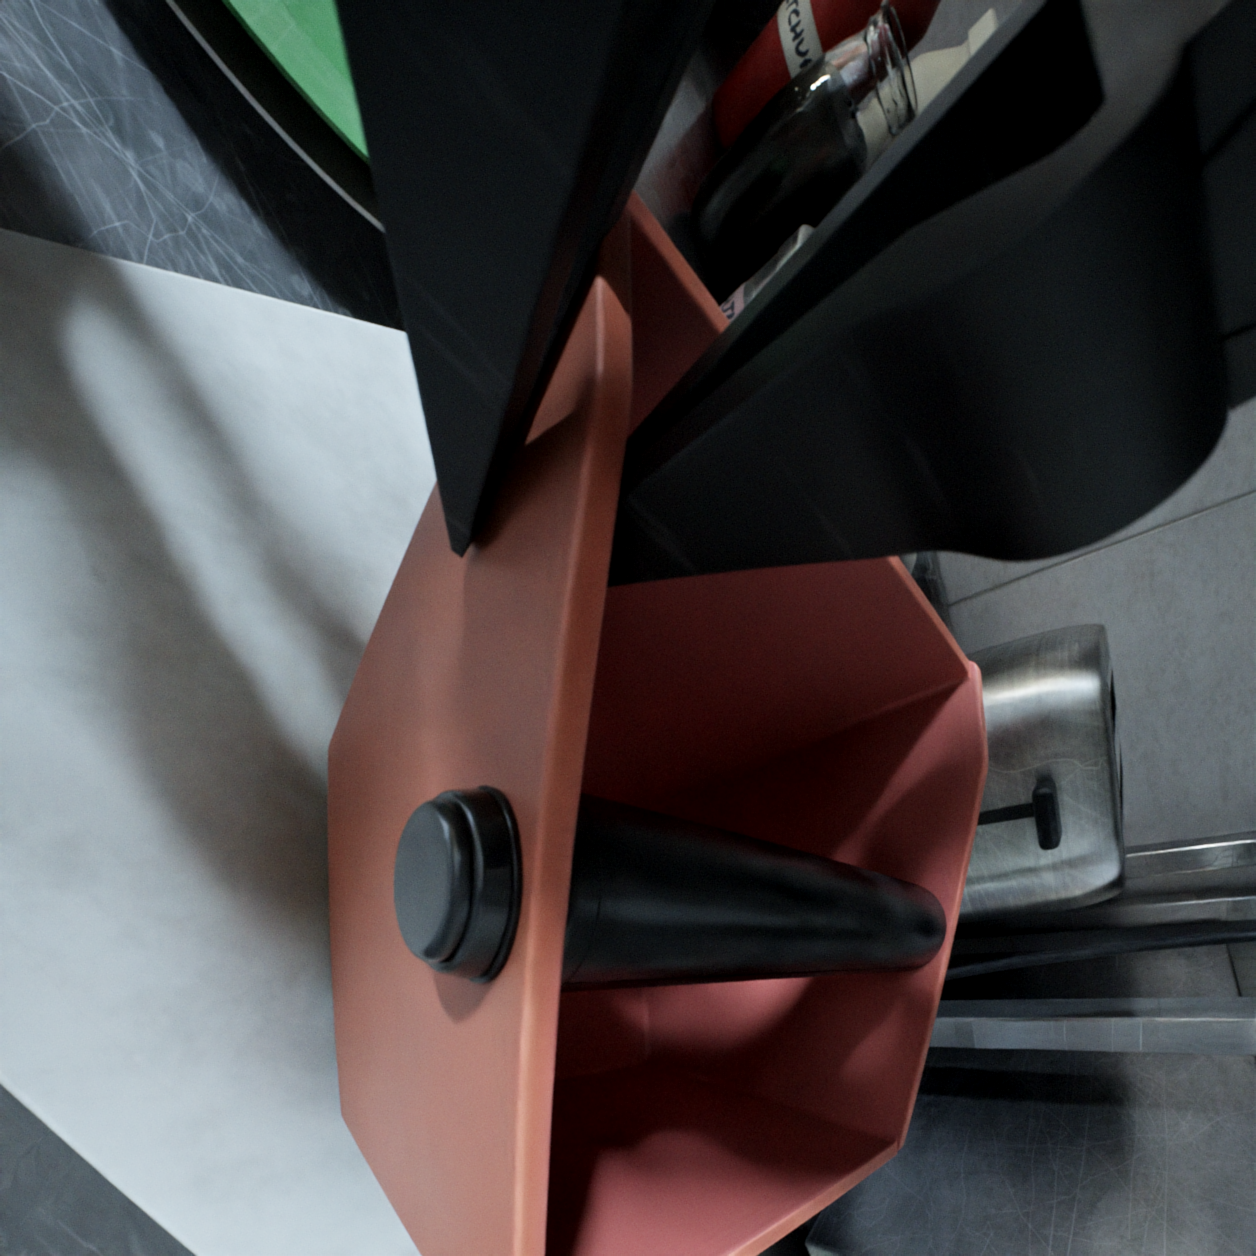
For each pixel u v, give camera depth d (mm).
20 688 101
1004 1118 401
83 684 109
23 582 101
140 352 113
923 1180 380
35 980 103
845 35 278
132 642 115
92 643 109
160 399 117
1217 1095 345
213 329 124
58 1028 105
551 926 61
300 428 140
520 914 61
